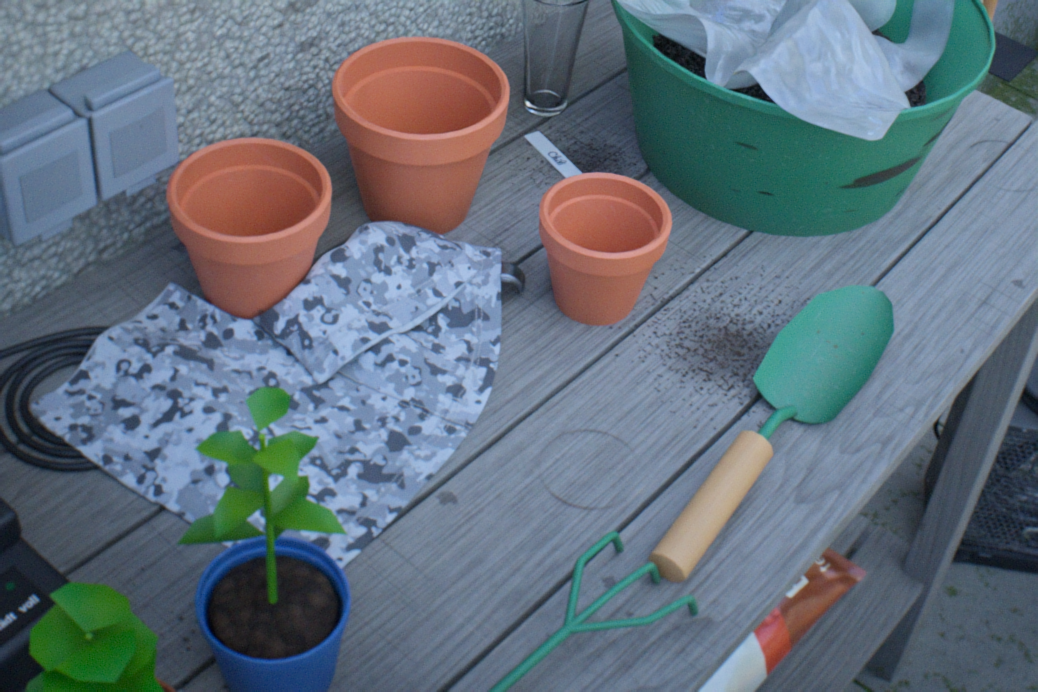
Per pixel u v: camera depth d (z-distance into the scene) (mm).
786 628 1537
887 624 1616
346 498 924
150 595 836
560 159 1275
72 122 947
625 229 1131
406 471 952
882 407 1061
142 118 995
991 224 1270
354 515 912
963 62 1252
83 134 955
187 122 1122
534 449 987
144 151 1009
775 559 928
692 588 900
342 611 785
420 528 915
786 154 1150
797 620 1554
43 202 946
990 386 1500
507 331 1085
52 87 984
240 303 1031
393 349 1025
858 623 1613
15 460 907
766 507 966
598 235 1138
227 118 1160
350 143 1123
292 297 1034
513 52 1416
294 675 750
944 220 1268
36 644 620
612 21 1488
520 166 1263
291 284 1040
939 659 1819
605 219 1134
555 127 1319
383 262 1073
